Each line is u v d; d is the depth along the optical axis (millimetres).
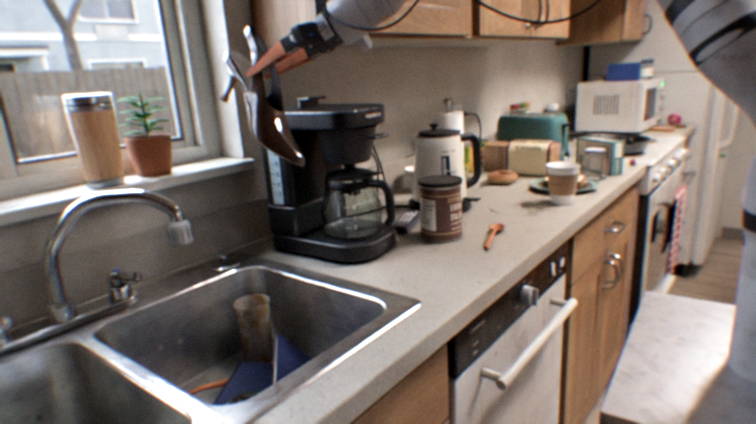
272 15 1156
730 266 3198
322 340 1024
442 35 1280
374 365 711
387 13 810
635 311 2077
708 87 2737
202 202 1163
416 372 811
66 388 835
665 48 2811
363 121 1024
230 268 1091
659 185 2097
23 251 895
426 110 1834
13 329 879
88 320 884
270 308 1110
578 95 2716
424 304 884
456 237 1191
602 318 1761
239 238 1232
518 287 1113
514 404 1201
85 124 943
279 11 1139
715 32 653
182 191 1120
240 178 1237
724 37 647
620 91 2583
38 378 809
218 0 1141
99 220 989
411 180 1653
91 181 981
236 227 1221
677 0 683
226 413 624
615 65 2627
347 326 971
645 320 864
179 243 848
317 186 1176
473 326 959
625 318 2094
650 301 929
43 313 914
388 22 1076
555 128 1874
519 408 1232
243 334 1058
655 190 2002
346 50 1469
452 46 1861
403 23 1117
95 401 818
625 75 2608
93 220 981
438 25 1225
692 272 3145
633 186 1874
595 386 1813
